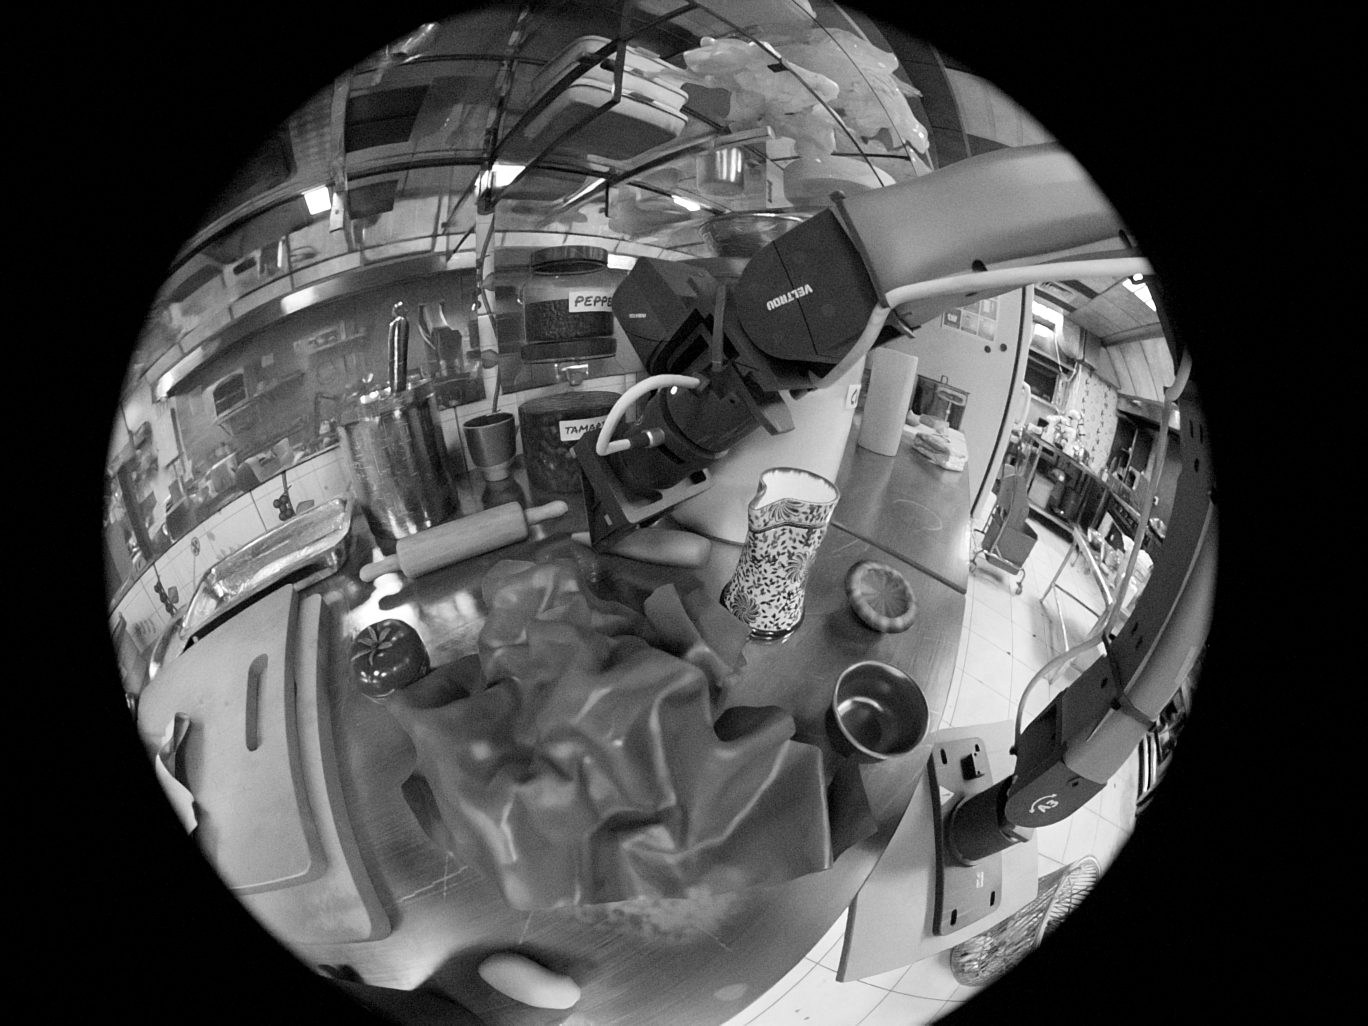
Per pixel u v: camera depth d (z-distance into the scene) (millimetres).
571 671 137
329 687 168
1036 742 86
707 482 282
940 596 279
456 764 114
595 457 224
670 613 206
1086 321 967
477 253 357
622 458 237
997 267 50
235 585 217
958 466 619
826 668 222
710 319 153
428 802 123
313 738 115
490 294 410
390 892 67
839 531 379
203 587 156
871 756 138
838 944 328
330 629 215
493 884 88
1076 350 1373
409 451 305
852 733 172
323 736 124
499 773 119
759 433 280
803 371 168
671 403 193
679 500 256
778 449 286
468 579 293
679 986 54
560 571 210
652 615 215
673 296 158
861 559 333
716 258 203
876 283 83
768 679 218
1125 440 1158
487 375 477
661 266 163
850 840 95
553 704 134
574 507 409
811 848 89
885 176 285
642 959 70
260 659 134
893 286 81
